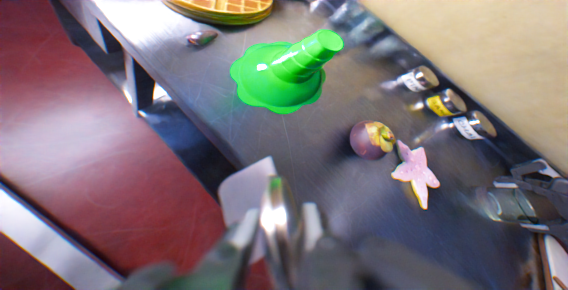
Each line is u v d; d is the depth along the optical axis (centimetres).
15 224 39.0
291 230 10.7
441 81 48.7
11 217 39.3
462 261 23.3
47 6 77.7
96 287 39.0
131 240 51.2
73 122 60.1
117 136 63.0
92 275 39.6
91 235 48.7
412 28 49.6
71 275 38.5
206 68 23.0
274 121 22.9
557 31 36.4
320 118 26.7
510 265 26.6
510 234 30.8
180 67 21.5
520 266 27.4
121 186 56.4
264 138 21.0
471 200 31.4
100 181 55.1
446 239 24.2
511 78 43.3
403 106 39.9
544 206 42.2
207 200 63.8
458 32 44.7
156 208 57.1
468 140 44.5
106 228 50.4
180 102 20.2
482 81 46.6
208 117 19.5
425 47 50.0
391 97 39.9
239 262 6.4
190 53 23.2
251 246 7.4
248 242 6.9
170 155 66.6
